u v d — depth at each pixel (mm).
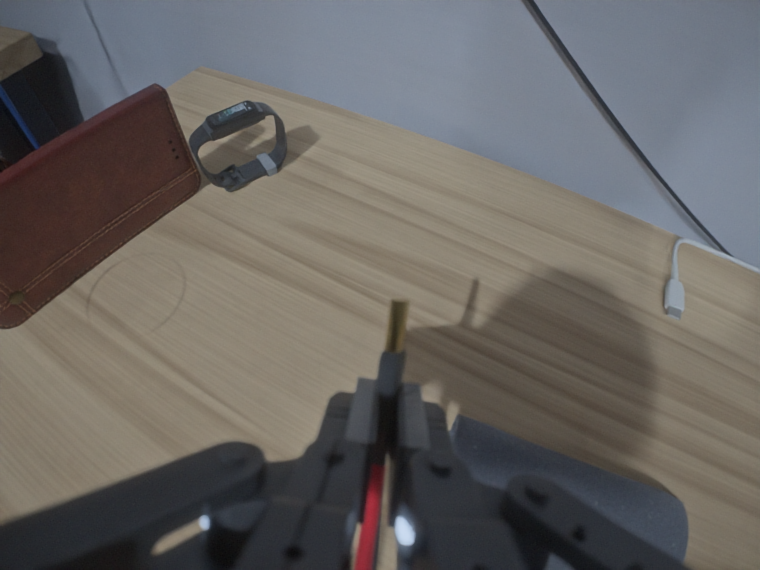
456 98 302
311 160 301
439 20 262
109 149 208
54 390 195
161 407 194
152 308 225
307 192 281
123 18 403
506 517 71
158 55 425
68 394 194
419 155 308
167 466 66
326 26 306
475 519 64
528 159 311
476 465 168
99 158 206
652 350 220
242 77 393
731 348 222
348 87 342
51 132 573
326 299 233
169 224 262
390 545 165
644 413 199
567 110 266
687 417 198
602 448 189
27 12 479
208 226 261
